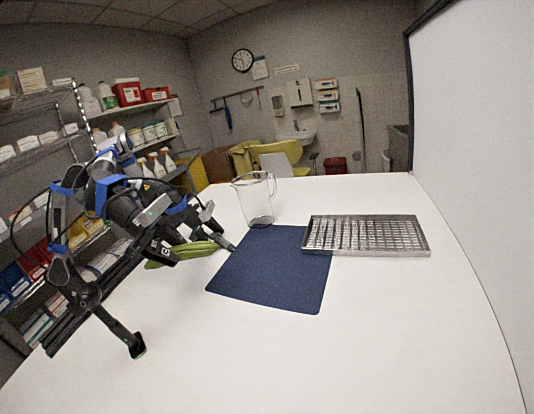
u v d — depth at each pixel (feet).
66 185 1.231
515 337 0.580
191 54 8.063
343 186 2.799
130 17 4.346
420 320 0.995
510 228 0.765
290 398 0.821
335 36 6.250
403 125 5.577
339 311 1.225
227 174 9.200
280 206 2.658
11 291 1.955
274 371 0.969
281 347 1.094
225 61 7.916
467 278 1.100
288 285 1.513
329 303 1.298
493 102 0.789
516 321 0.607
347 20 5.775
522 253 0.652
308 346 1.066
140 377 0.979
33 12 1.922
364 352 0.947
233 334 1.227
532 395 0.326
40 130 3.207
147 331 1.311
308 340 1.100
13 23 1.761
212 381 0.955
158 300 1.592
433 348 0.824
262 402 0.823
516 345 0.554
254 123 9.133
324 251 1.696
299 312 1.285
